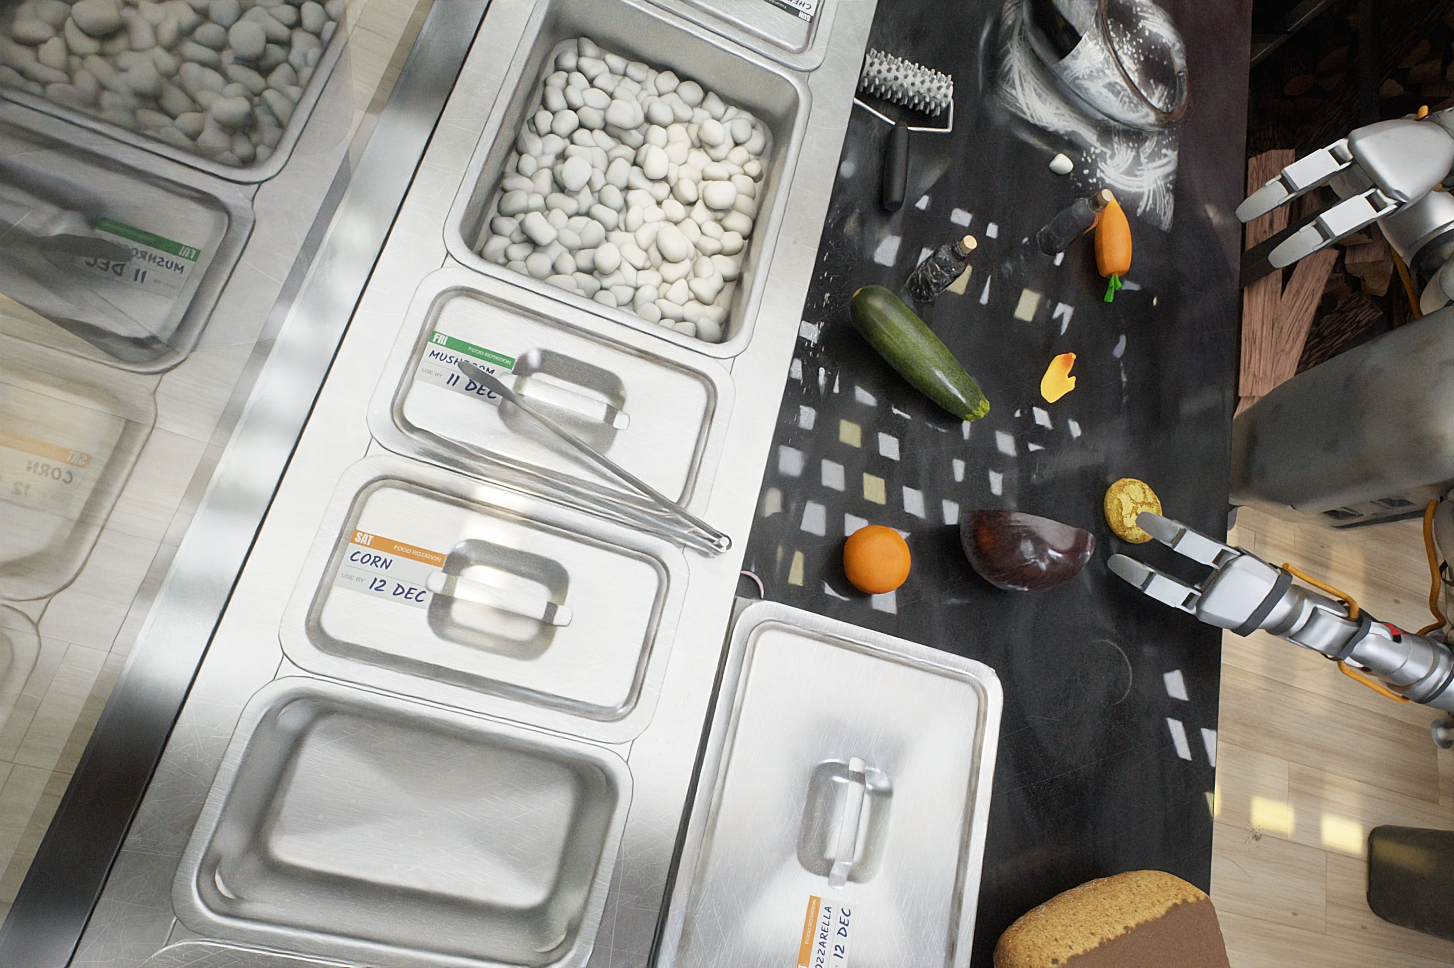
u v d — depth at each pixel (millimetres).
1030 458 898
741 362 668
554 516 588
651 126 742
